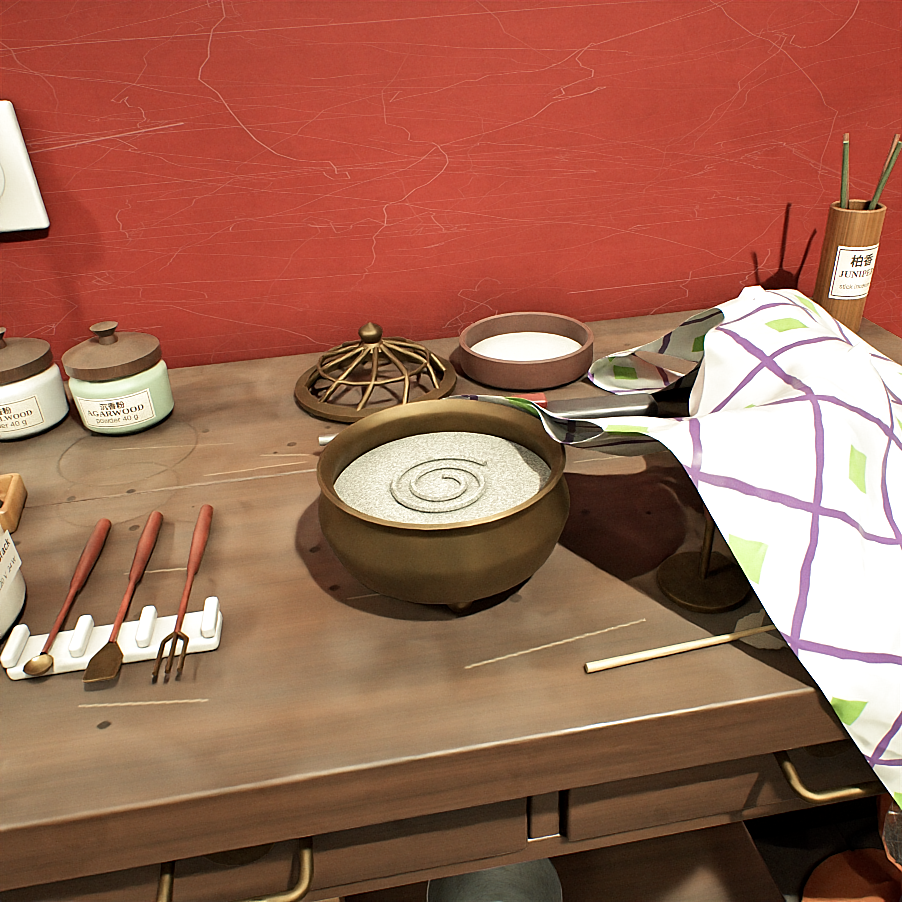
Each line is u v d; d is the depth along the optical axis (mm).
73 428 545
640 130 599
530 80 569
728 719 312
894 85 613
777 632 335
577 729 302
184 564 405
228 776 292
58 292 589
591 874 823
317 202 587
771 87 599
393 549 325
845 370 358
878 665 310
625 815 385
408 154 580
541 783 314
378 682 328
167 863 339
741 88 595
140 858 297
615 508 427
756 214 648
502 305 652
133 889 352
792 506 311
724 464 309
